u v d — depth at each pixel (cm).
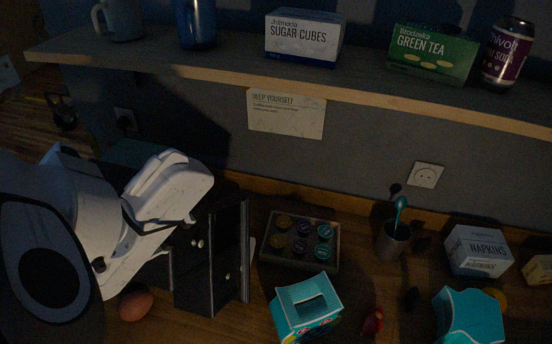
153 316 58.5
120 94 79.5
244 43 53.4
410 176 71.6
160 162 25.9
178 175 27.1
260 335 57.1
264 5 55.7
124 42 52.5
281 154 78.6
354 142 70.4
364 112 64.8
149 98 77.8
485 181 67.5
